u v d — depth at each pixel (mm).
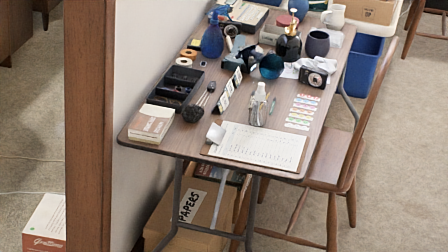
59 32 5122
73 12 2582
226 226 3533
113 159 2941
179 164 3025
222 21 3518
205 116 3013
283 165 2792
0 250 3471
